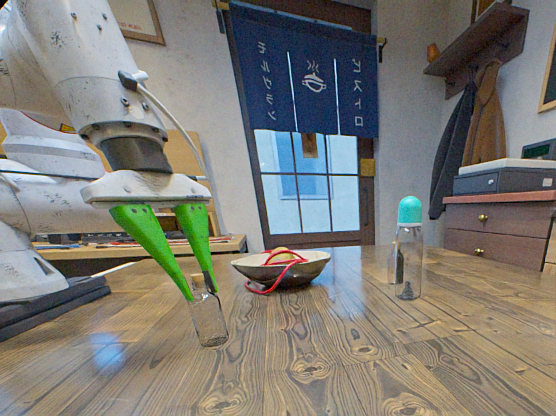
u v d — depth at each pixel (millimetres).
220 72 1565
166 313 536
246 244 1870
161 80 1502
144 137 309
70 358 376
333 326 464
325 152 1997
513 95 1482
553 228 940
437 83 1967
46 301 508
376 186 2147
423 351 380
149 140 313
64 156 493
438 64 1742
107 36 281
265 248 2091
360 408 274
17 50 287
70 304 559
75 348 403
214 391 302
